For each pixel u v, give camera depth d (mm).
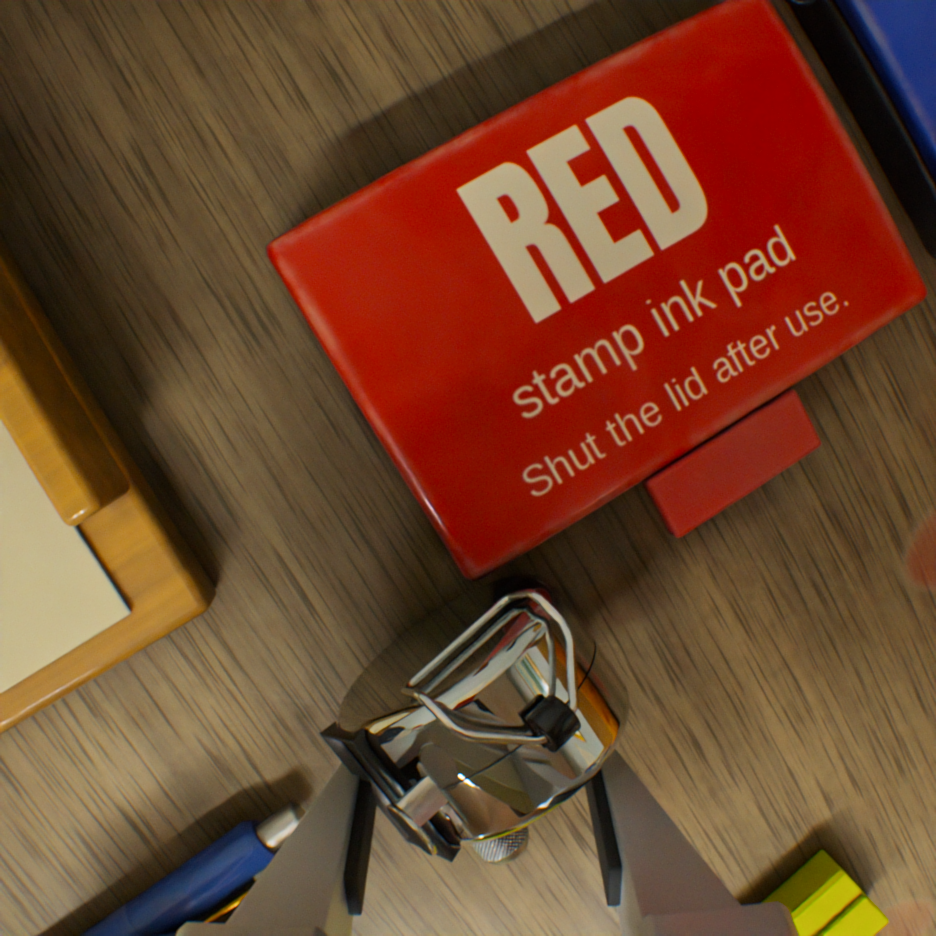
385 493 178
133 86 165
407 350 155
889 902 202
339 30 169
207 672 177
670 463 165
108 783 176
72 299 168
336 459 176
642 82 156
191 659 176
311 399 175
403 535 179
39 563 158
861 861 200
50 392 144
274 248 152
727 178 160
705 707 190
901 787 199
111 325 169
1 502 156
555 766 141
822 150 162
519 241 156
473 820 142
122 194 167
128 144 166
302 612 178
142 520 161
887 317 166
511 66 174
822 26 173
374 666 168
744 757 193
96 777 176
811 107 161
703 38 157
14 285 156
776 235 162
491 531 160
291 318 173
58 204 166
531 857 189
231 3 166
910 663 196
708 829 193
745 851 195
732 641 190
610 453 161
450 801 142
